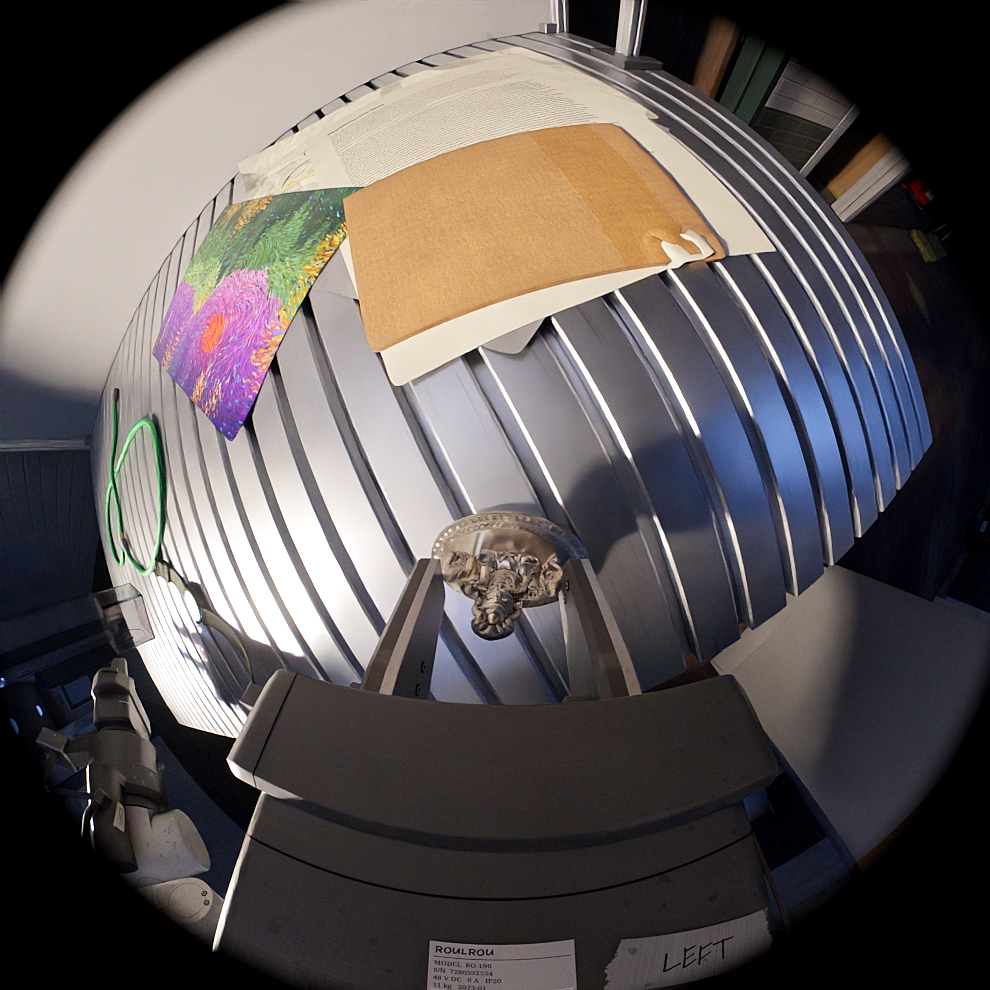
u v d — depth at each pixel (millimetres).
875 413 90
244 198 149
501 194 115
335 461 146
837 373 95
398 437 140
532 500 133
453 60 98
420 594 84
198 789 829
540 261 117
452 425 135
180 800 626
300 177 136
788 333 101
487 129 111
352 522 148
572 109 98
